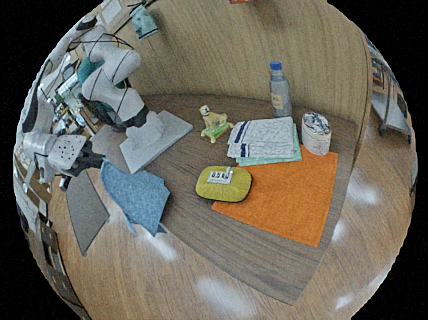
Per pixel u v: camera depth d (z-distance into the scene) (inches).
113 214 61.52
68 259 52.39
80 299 35.76
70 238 61.14
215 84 29.26
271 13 12.63
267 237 13.30
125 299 36.85
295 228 12.86
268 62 19.64
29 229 41.13
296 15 10.95
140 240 50.40
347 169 14.04
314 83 17.71
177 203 18.38
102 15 21.20
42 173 10.22
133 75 42.16
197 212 16.95
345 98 15.84
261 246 12.98
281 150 17.19
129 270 43.97
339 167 14.56
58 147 11.04
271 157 17.38
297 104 22.31
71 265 49.59
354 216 33.53
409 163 27.73
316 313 21.93
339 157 15.21
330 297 23.31
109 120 33.98
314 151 16.19
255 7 12.84
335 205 12.58
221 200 15.90
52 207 90.39
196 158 21.74
